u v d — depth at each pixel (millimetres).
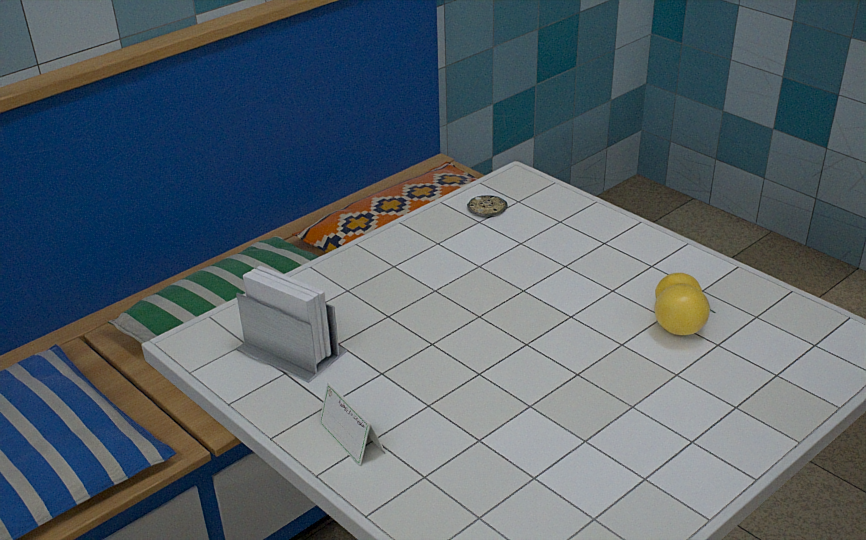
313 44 2109
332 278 1526
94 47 1832
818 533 2057
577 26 2698
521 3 2518
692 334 1401
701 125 2938
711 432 1251
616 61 2875
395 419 1284
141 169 1964
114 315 2021
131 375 1876
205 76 1971
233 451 1781
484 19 2457
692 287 1366
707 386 1317
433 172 2330
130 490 1652
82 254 1957
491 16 2468
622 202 3062
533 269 1531
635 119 3059
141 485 1660
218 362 1380
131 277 2055
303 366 1356
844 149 2648
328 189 2309
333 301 1481
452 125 2540
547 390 1319
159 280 2104
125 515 1675
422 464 1221
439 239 1601
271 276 1344
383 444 1249
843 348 1369
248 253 2030
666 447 1233
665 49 2916
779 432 1248
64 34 1785
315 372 1348
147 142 1948
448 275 1525
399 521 1153
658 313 1369
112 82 1847
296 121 2165
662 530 1133
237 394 1328
